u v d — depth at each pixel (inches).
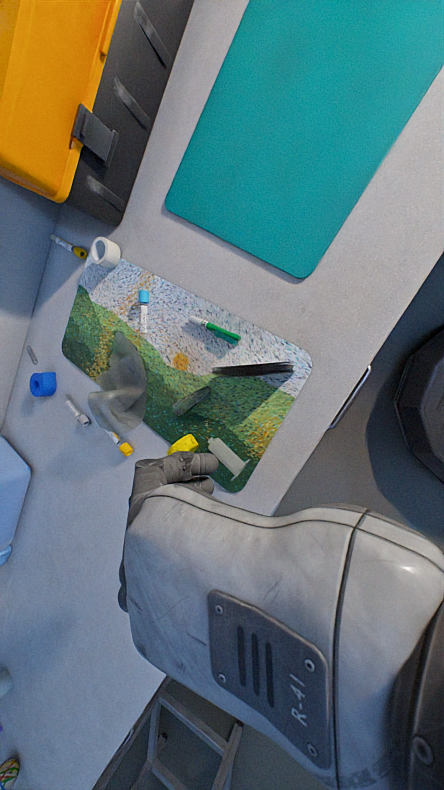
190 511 4.30
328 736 2.75
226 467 14.42
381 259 10.90
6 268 19.38
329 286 11.83
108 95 13.26
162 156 15.67
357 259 11.29
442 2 9.62
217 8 13.74
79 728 21.55
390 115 10.45
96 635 20.12
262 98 12.72
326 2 11.32
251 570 3.47
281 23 12.19
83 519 20.30
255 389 13.49
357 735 2.61
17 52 10.44
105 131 13.50
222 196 13.86
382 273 10.90
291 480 12.94
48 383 20.64
